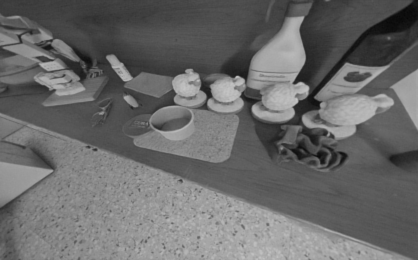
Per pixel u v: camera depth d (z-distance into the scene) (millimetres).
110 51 586
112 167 1208
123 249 825
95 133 361
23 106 489
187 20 374
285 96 258
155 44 478
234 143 297
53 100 466
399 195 206
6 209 1055
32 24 389
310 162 227
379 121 298
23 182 1088
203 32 388
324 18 283
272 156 268
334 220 195
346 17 271
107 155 1299
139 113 398
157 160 288
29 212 1023
